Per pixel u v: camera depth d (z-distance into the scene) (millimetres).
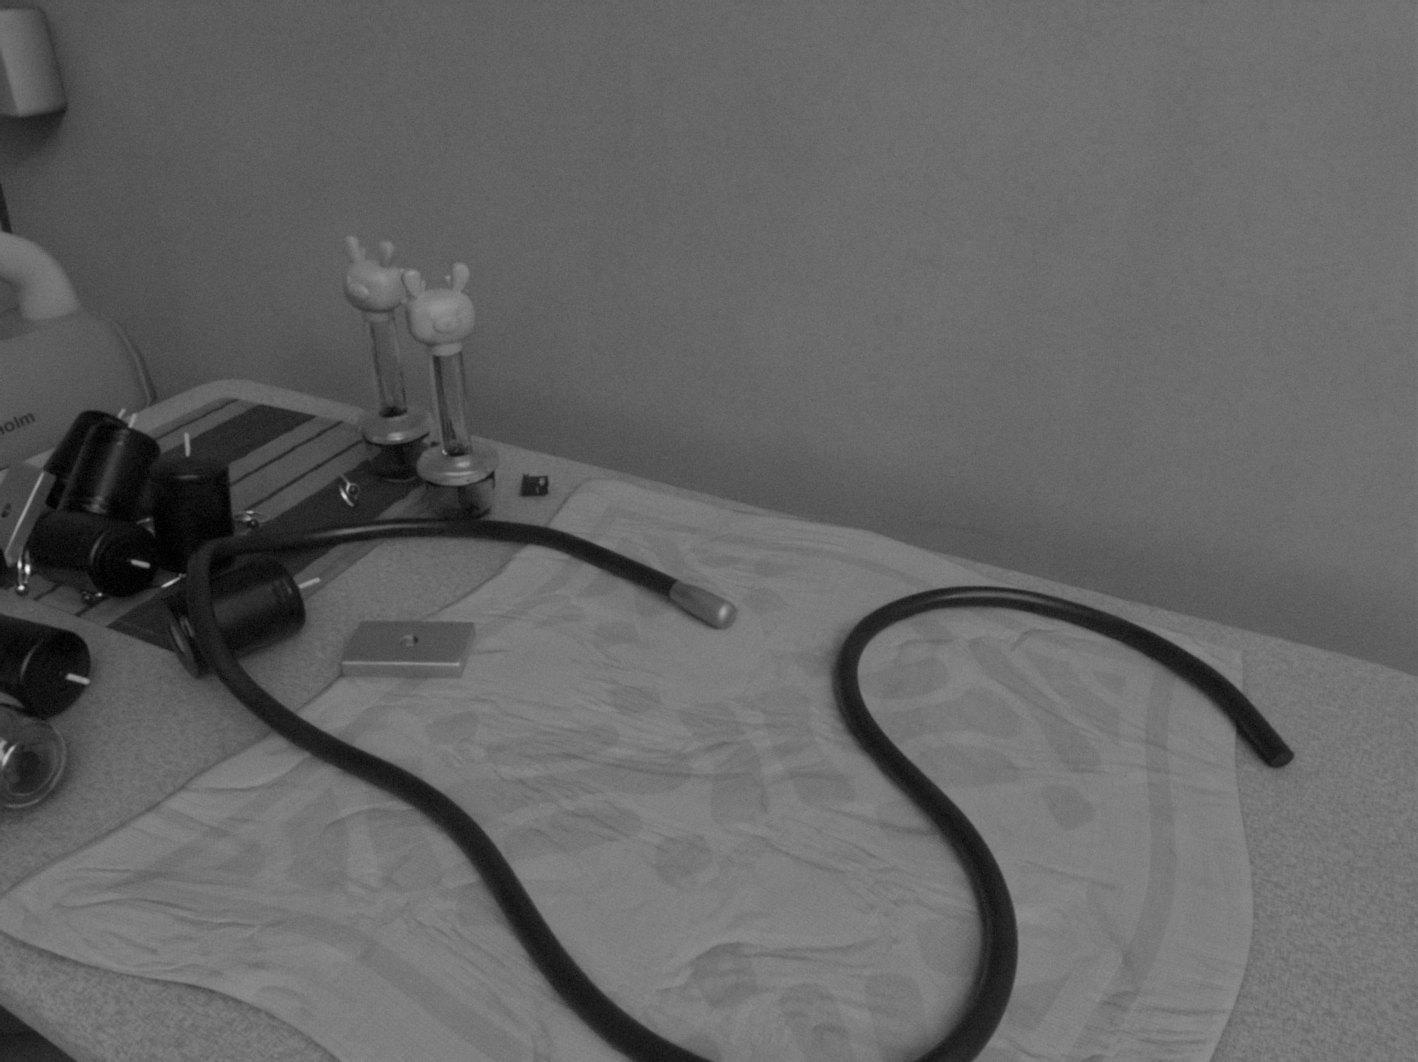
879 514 556
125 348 628
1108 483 488
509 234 577
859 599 456
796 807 344
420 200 594
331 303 669
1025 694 398
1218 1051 265
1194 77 391
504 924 299
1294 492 449
